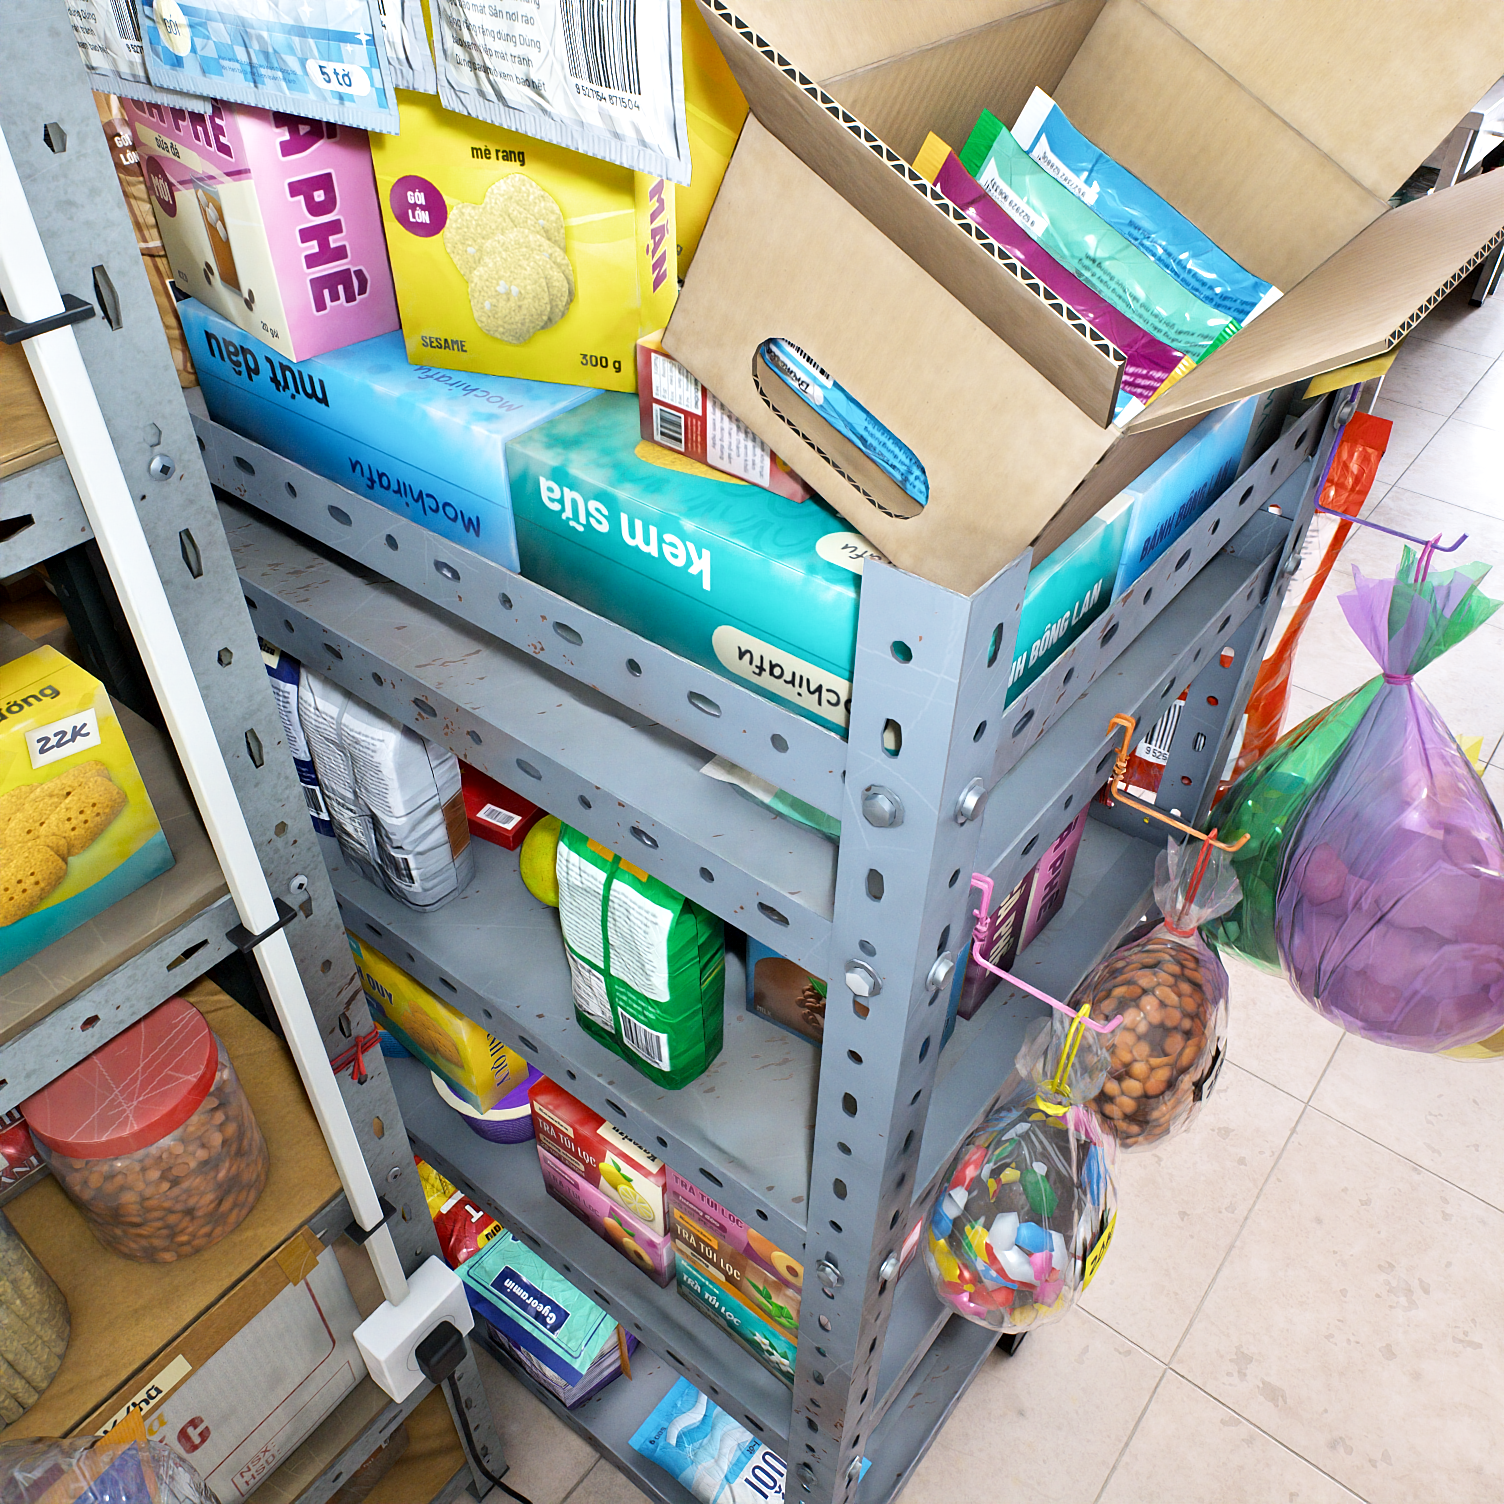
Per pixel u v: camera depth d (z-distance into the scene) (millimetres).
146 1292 860
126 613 573
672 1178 895
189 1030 839
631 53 356
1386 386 3416
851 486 461
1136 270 515
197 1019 845
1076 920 933
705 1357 991
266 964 729
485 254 575
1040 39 536
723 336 461
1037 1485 1388
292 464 619
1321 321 389
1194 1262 1579
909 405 426
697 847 573
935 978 537
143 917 688
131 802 674
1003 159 526
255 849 707
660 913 715
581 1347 1200
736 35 330
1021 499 418
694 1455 1242
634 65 358
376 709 824
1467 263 374
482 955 902
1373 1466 1407
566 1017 863
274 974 736
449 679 716
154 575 565
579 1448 1409
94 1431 808
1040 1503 1374
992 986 876
